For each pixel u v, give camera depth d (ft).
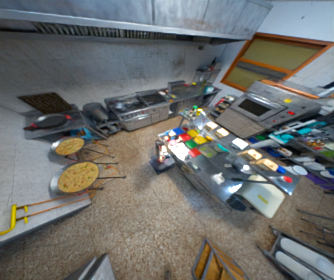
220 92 10.022
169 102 7.271
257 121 6.880
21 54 3.461
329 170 6.170
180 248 4.358
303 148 7.345
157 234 4.576
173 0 2.427
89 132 7.250
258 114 7.160
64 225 4.487
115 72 5.407
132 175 6.169
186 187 6.006
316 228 5.280
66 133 7.051
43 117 4.866
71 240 4.218
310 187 6.732
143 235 4.513
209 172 3.989
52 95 4.819
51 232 4.313
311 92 5.154
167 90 8.386
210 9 2.960
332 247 4.489
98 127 6.478
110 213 4.903
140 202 5.307
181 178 6.327
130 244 4.299
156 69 6.431
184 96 8.060
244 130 7.990
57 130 4.711
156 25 2.677
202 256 4.141
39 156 4.323
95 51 4.305
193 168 3.974
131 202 5.271
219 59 8.372
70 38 3.534
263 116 6.305
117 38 4.036
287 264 3.763
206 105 12.444
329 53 4.708
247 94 6.211
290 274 3.883
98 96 6.109
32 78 4.088
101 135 6.875
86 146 7.182
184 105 8.809
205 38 5.771
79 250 4.063
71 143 4.617
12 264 3.703
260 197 3.388
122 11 2.193
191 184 6.146
